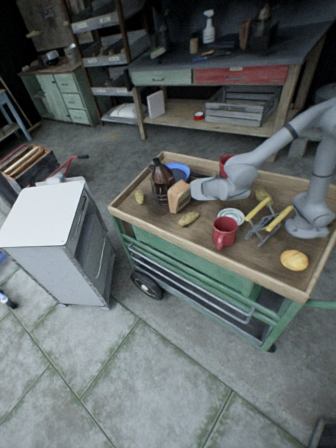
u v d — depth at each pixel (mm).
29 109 4410
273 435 1087
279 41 1749
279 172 2032
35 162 2404
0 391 1591
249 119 2203
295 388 1162
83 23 2613
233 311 1283
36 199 1387
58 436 1336
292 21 1834
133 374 1415
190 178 1215
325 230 811
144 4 2417
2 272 2300
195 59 1979
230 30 2126
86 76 3139
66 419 1375
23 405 1493
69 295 1620
